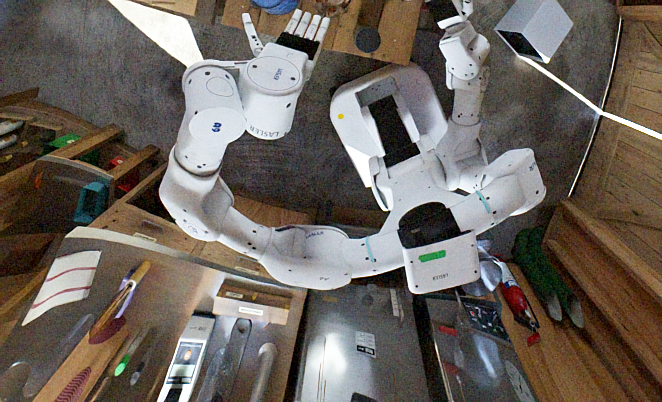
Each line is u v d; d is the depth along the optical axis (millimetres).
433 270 365
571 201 1795
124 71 1853
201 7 1161
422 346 1101
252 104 401
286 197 1842
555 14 1544
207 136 373
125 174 1349
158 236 1035
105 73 1849
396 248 477
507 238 1843
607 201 1546
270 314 892
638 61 1604
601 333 1539
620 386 1481
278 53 460
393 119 1199
